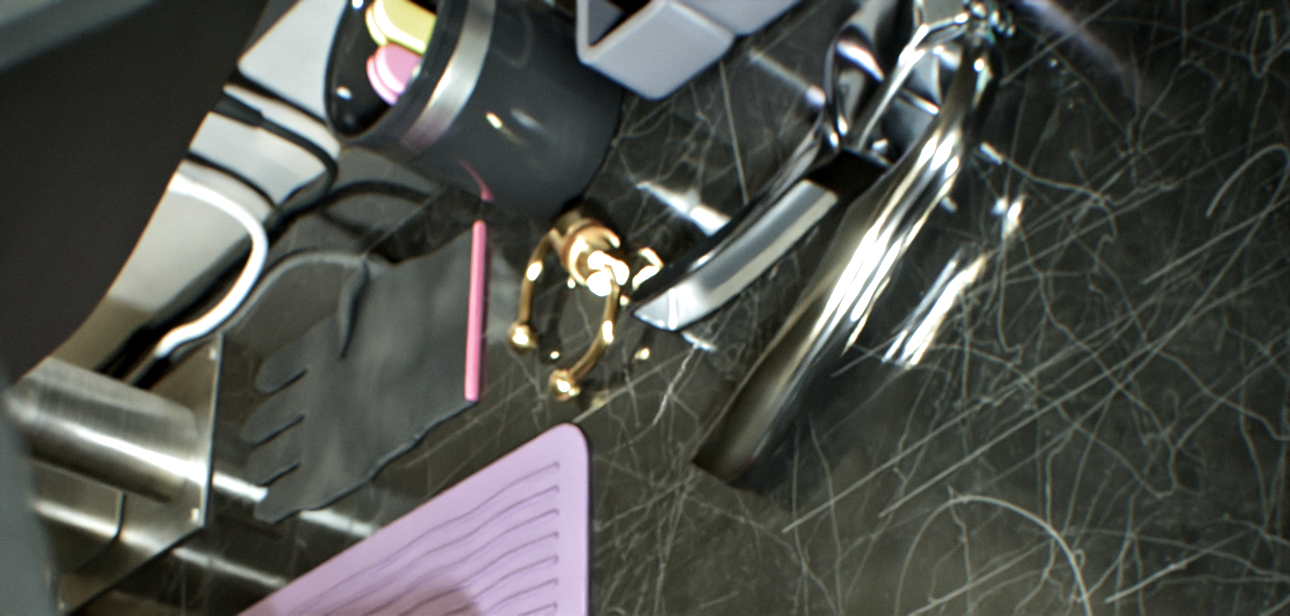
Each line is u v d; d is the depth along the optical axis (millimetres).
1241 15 491
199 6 76
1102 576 492
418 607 764
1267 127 476
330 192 926
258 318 961
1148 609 477
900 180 555
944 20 547
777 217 624
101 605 1046
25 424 928
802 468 599
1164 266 496
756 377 591
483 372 770
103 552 1053
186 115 87
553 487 704
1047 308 528
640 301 651
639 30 665
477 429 763
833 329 574
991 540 527
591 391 704
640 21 662
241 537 918
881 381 578
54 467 959
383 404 826
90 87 68
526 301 738
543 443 717
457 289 796
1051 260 531
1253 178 477
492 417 756
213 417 974
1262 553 452
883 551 562
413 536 780
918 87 566
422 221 841
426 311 814
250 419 934
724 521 625
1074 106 536
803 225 616
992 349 543
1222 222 483
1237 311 473
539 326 743
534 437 728
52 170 70
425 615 758
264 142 942
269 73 888
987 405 540
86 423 945
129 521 1032
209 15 79
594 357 691
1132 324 501
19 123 62
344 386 860
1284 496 450
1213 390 474
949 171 549
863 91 566
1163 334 492
